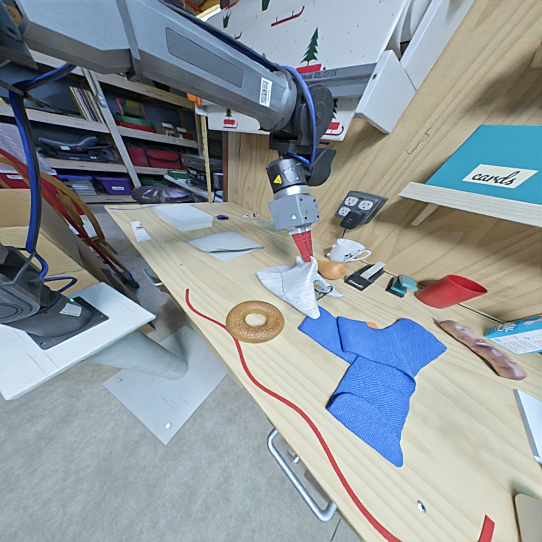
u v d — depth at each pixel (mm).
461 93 308
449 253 428
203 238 533
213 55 126
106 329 269
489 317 416
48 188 1834
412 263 496
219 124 579
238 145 740
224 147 822
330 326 311
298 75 165
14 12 1364
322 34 301
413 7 239
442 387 253
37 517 498
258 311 299
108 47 102
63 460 589
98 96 1825
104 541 484
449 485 170
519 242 344
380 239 525
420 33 253
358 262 567
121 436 655
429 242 445
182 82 133
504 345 337
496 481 178
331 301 379
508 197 270
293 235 297
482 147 264
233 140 746
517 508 162
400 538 141
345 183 516
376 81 266
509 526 155
